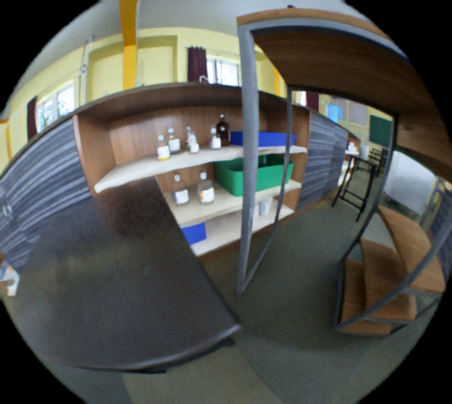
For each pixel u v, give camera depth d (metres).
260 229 0.909
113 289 0.072
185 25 0.975
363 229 0.474
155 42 1.211
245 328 0.448
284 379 0.192
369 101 0.214
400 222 0.247
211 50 1.663
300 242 0.867
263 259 0.786
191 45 1.371
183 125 0.740
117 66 1.288
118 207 0.182
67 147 0.222
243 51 0.132
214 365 0.298
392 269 0.256
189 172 0.914
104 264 0.091
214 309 0.069
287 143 0.573
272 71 2.480
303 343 0.324
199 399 0.137
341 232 0.880
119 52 1.035
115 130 0.551
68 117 0.172
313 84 0.322
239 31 0.103
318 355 0.241
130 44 0.859
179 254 0.108
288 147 0.580
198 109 0.726
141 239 0.123
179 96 0.432
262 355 0.322
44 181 0.196
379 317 0.138
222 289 0.637
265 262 0.766
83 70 0.202
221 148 0.659
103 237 0.122
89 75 0.944
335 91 0.302
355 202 1.263
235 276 0.702
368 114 2.373
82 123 0.241
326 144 0.885
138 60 1.455
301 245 0.842
